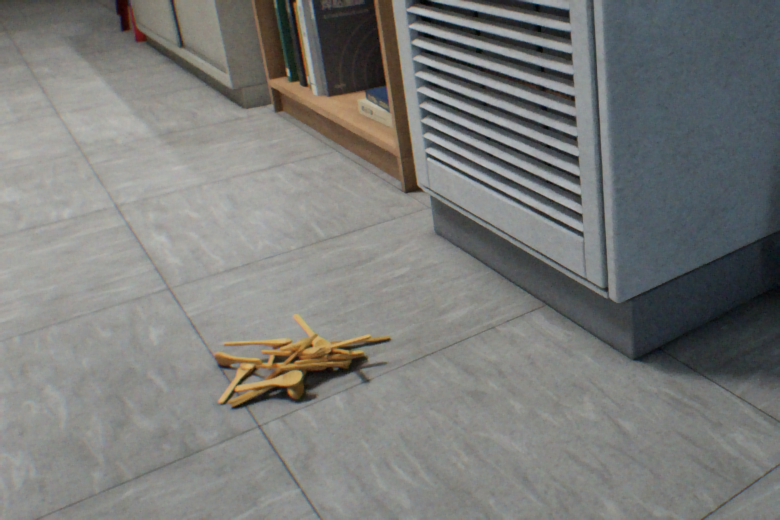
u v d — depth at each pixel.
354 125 1.734
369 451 0.904
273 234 1.447
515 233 1.155
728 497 0.825
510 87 1.074
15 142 1.996
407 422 0.950
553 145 1.018
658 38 0.938
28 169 1.806
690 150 1.021
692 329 1.116
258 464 0.887
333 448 0.910
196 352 1.098
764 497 0.823
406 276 1.287
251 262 1.346
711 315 1.134
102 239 1.446
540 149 1.064
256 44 2.181
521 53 1.032
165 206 1.582
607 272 1.015
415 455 0.896
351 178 1.694
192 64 2.586
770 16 1.054
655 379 1.016
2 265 1.358
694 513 0.806
